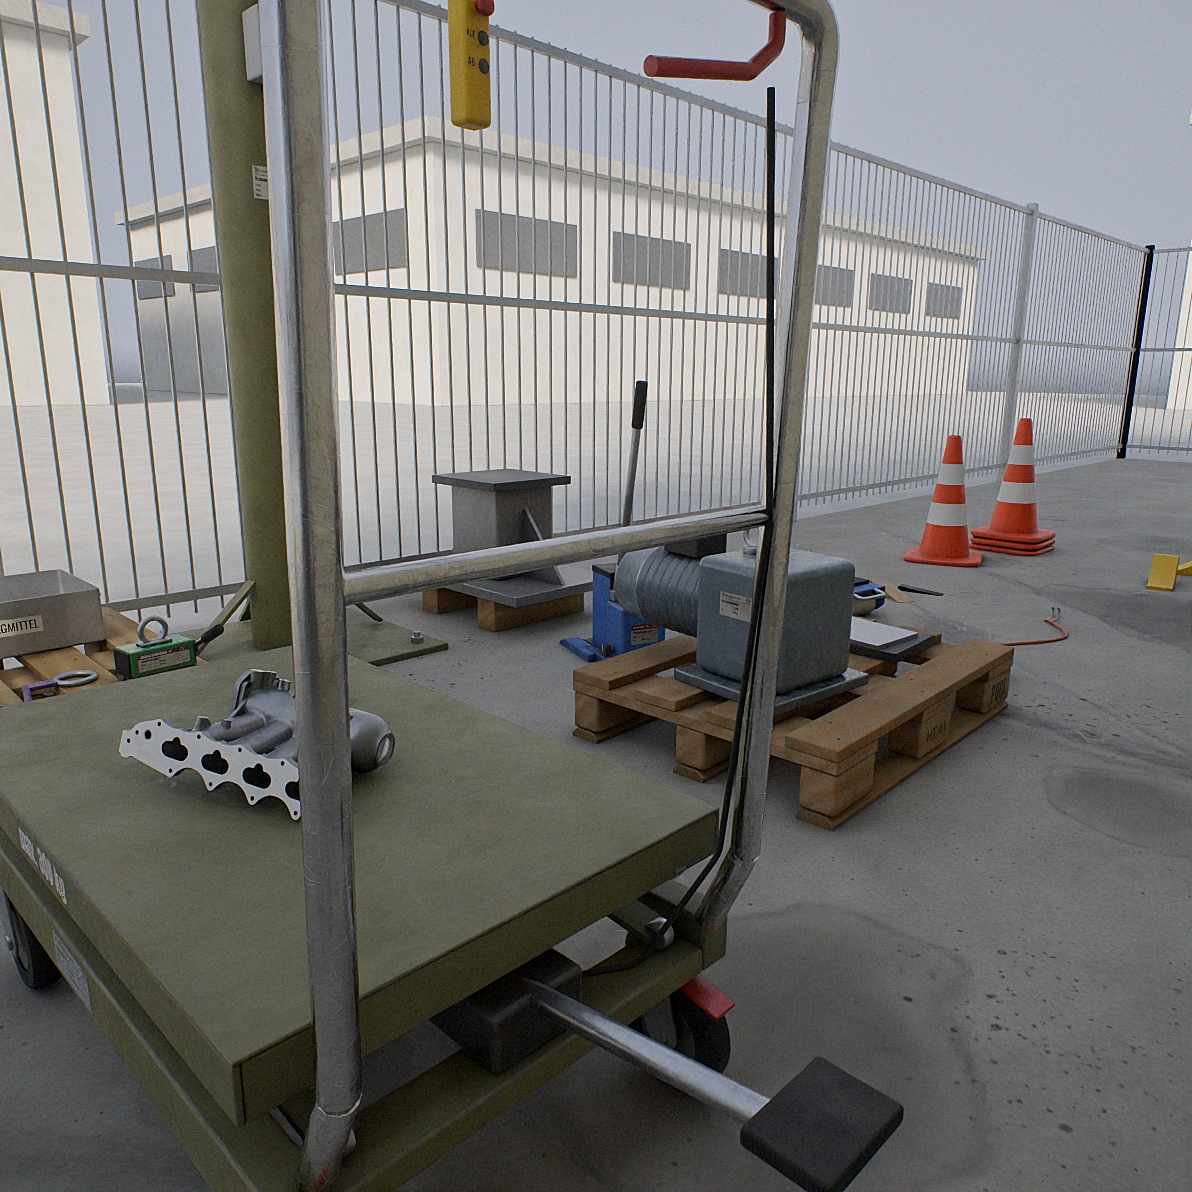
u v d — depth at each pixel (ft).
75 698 3.973
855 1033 3.455
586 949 3.941
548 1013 2.437
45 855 2.775
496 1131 2.994
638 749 6.033
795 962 3.868
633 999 2.761
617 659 6.375
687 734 5.561
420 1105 2.343
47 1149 2.909
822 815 5.012
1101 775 5.708
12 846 3.392
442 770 3.294
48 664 6.150
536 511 9.111
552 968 2.599
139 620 8.179
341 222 8.891
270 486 7.501
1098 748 6.121
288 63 1.322
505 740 3.567
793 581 5.328
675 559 6.230
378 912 2.430
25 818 2.916
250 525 7.626
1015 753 6.027
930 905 4.292
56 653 6.388
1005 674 6.705
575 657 7.958
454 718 3.787
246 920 2.389
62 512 7.595
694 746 5.539
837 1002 3.624
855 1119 1.866
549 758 3.405
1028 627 9.044
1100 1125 3.042
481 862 2.681
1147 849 4.820
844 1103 1.906
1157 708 6.870
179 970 2.188
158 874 2.601
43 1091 3.141
